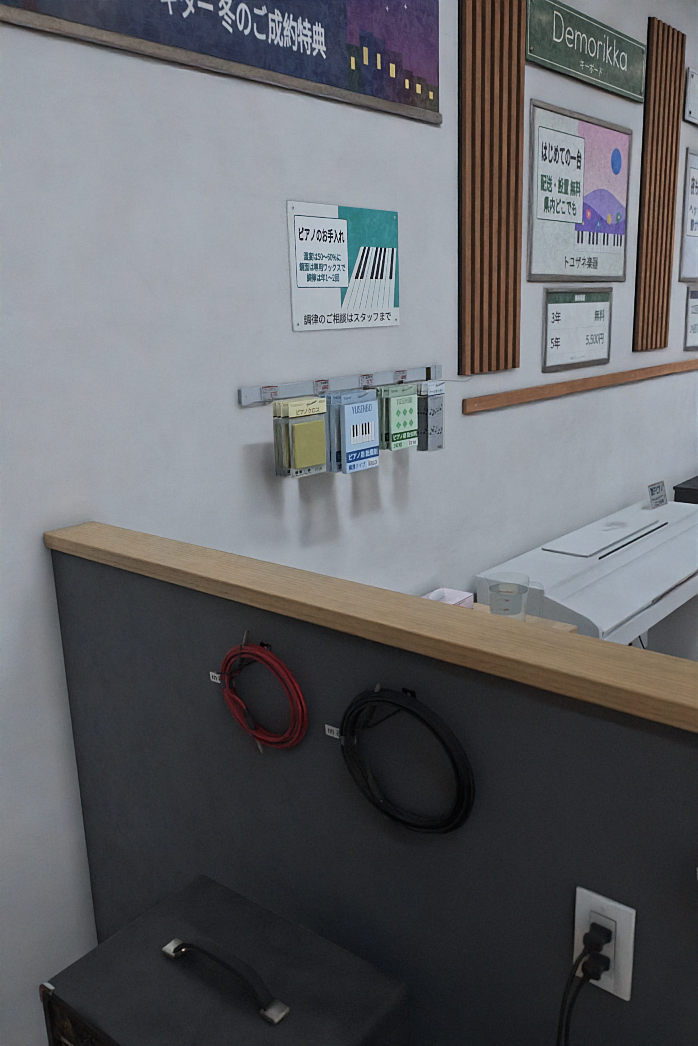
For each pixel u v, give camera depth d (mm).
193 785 1513
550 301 3006
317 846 1321
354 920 1299
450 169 2476
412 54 2268
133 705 1590
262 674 1323
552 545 3052
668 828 923
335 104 2093
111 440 1746
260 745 1345
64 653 1722
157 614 1477
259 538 2101
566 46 2825
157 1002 1095
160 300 1789
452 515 2733
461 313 2603
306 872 1352
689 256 3906
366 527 2411
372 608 1174
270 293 2018
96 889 1843
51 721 1730
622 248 3378
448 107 2430
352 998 1091
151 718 1558
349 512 2346
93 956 1177
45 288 1594
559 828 1017
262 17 1876
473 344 2658
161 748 1557
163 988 1117
